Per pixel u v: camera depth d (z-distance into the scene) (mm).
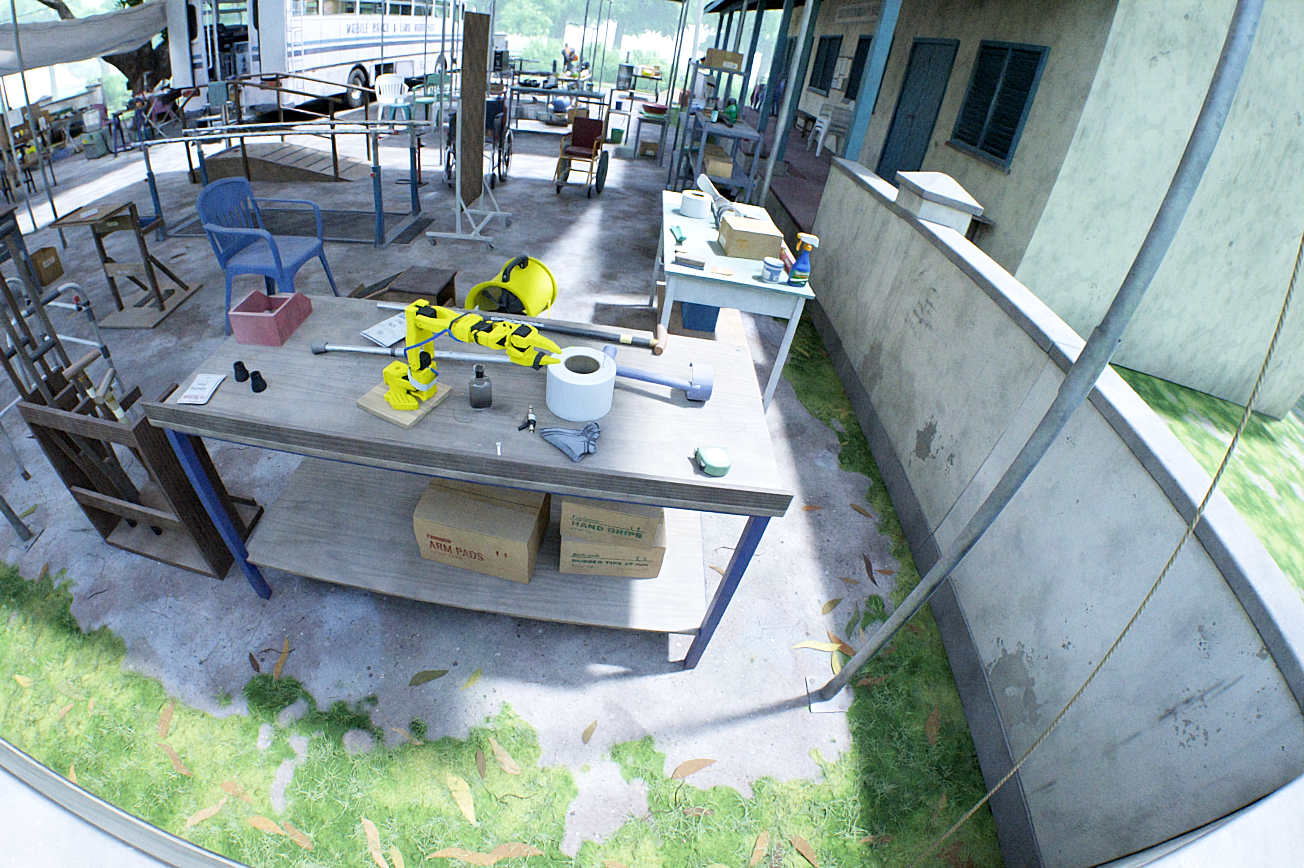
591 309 3313
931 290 2163
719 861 1135
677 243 2314
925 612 1854
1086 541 1185
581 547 1483
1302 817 306
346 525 1552
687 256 2097
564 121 7594
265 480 1880
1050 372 1415
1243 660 643
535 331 944
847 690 1577
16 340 918
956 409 1913
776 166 5553
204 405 1050
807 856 1148
